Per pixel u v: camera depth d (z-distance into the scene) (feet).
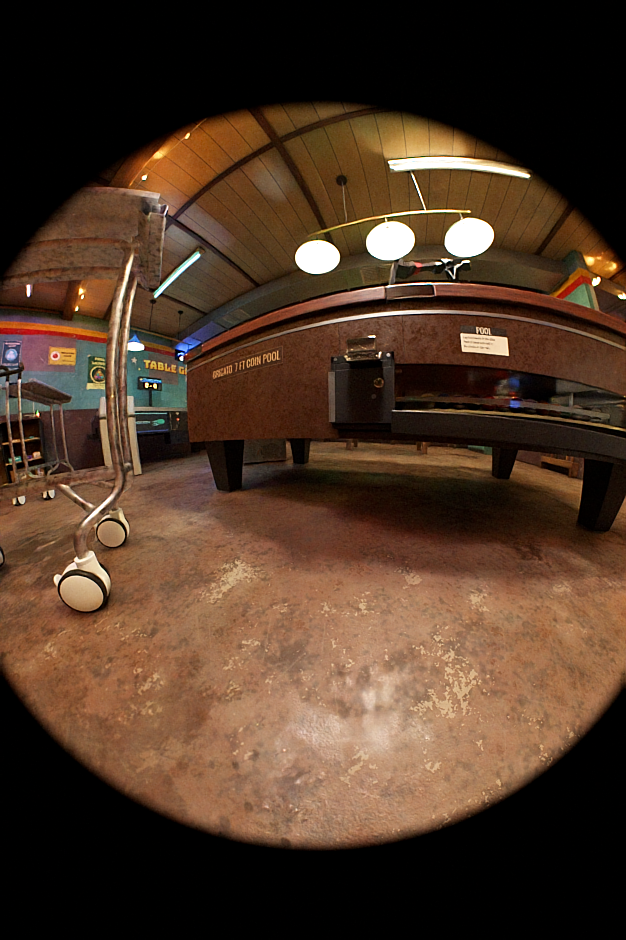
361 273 5.468
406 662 0.646
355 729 0.389
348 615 0.975
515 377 1.688
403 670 0.609
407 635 0.793
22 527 1.106
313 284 6.315
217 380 2.486
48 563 0.826
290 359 1.993
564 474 4.316
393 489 3.410
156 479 4.340
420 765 0.212
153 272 0.973
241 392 2.358
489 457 8.640
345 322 1.664
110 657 0.463
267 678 0.602
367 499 2.939
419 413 1.296
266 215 3.203
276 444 6.602
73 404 5.445
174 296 6.244
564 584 0.727
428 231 3.358
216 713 0.410
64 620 0.493
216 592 1.105
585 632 0.349
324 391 1.937
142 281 1.018
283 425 2.218
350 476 4.467
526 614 0.673
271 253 4.984
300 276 6.044
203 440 2.870
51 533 1.252
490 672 0.466
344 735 0.369
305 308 1.713
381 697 0.504
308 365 1.932
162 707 0.361
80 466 6.221
